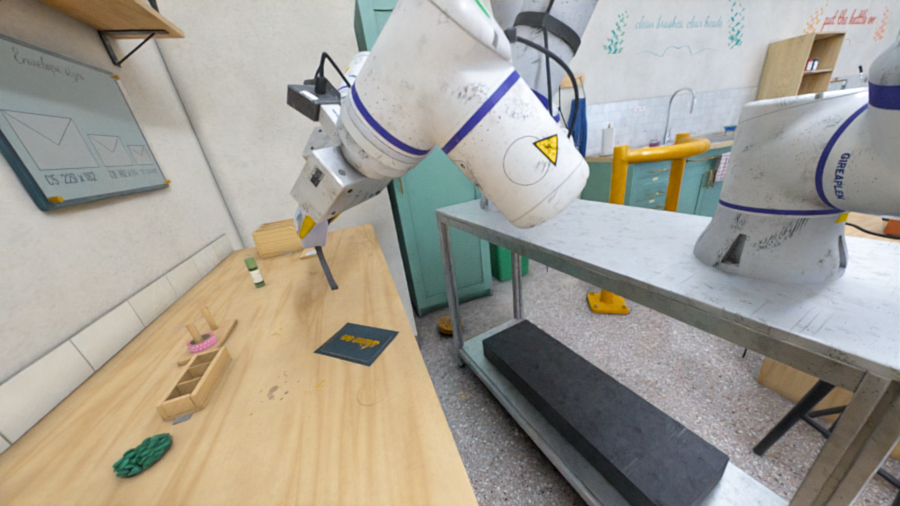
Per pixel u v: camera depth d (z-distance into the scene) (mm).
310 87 335
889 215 350
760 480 983
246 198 1252
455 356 1723
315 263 926
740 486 855
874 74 305
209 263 983
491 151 254
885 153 320
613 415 1002
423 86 237
